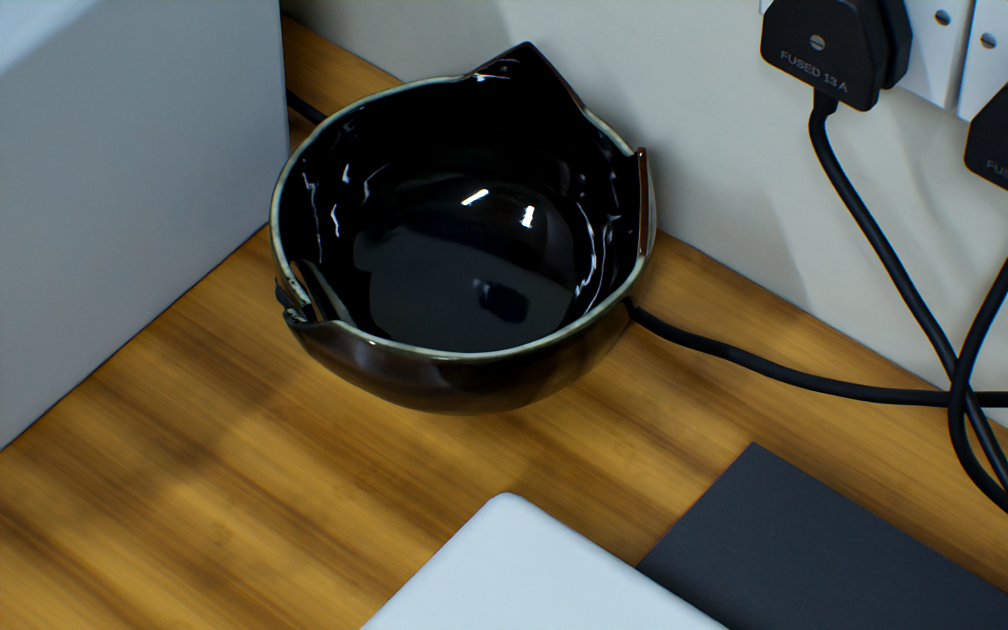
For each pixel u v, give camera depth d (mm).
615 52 1074
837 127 1010
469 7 1123
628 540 1007
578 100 1057
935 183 992
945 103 912
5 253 966
